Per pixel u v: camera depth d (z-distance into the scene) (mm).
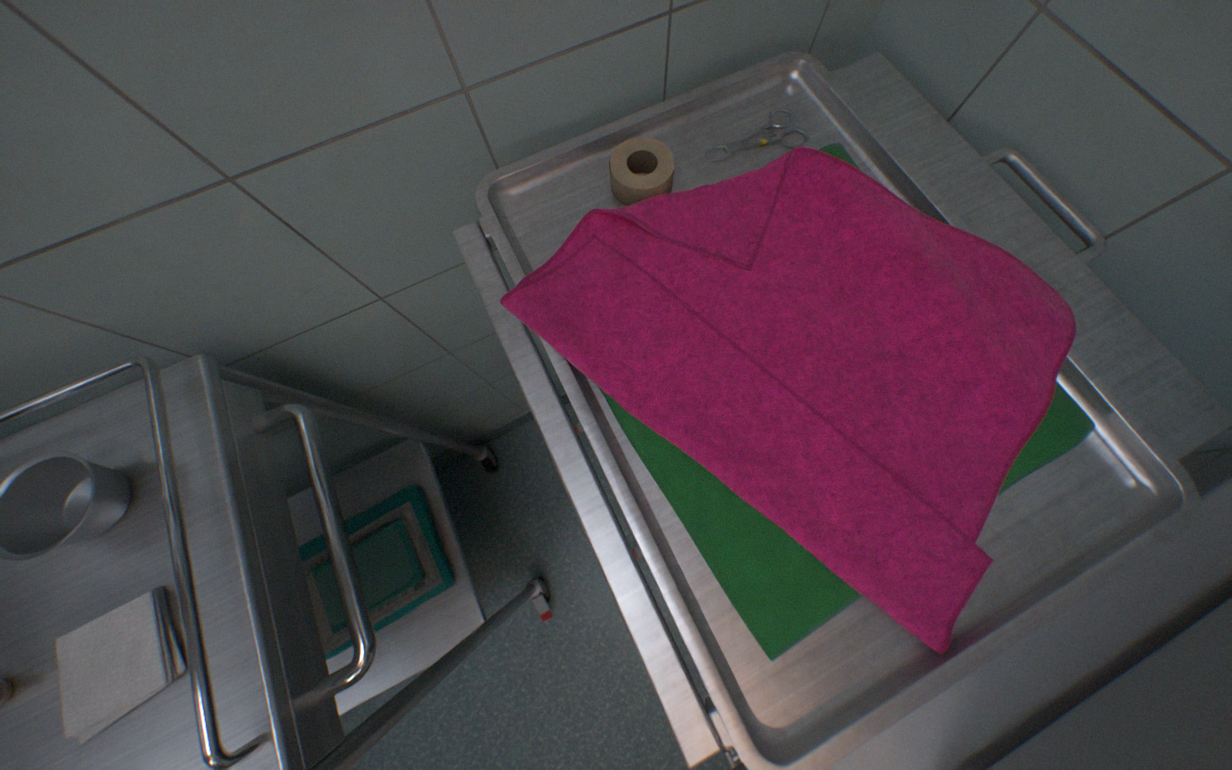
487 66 335
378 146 350
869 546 270
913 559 269
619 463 292
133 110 261
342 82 299
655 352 312
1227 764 213
